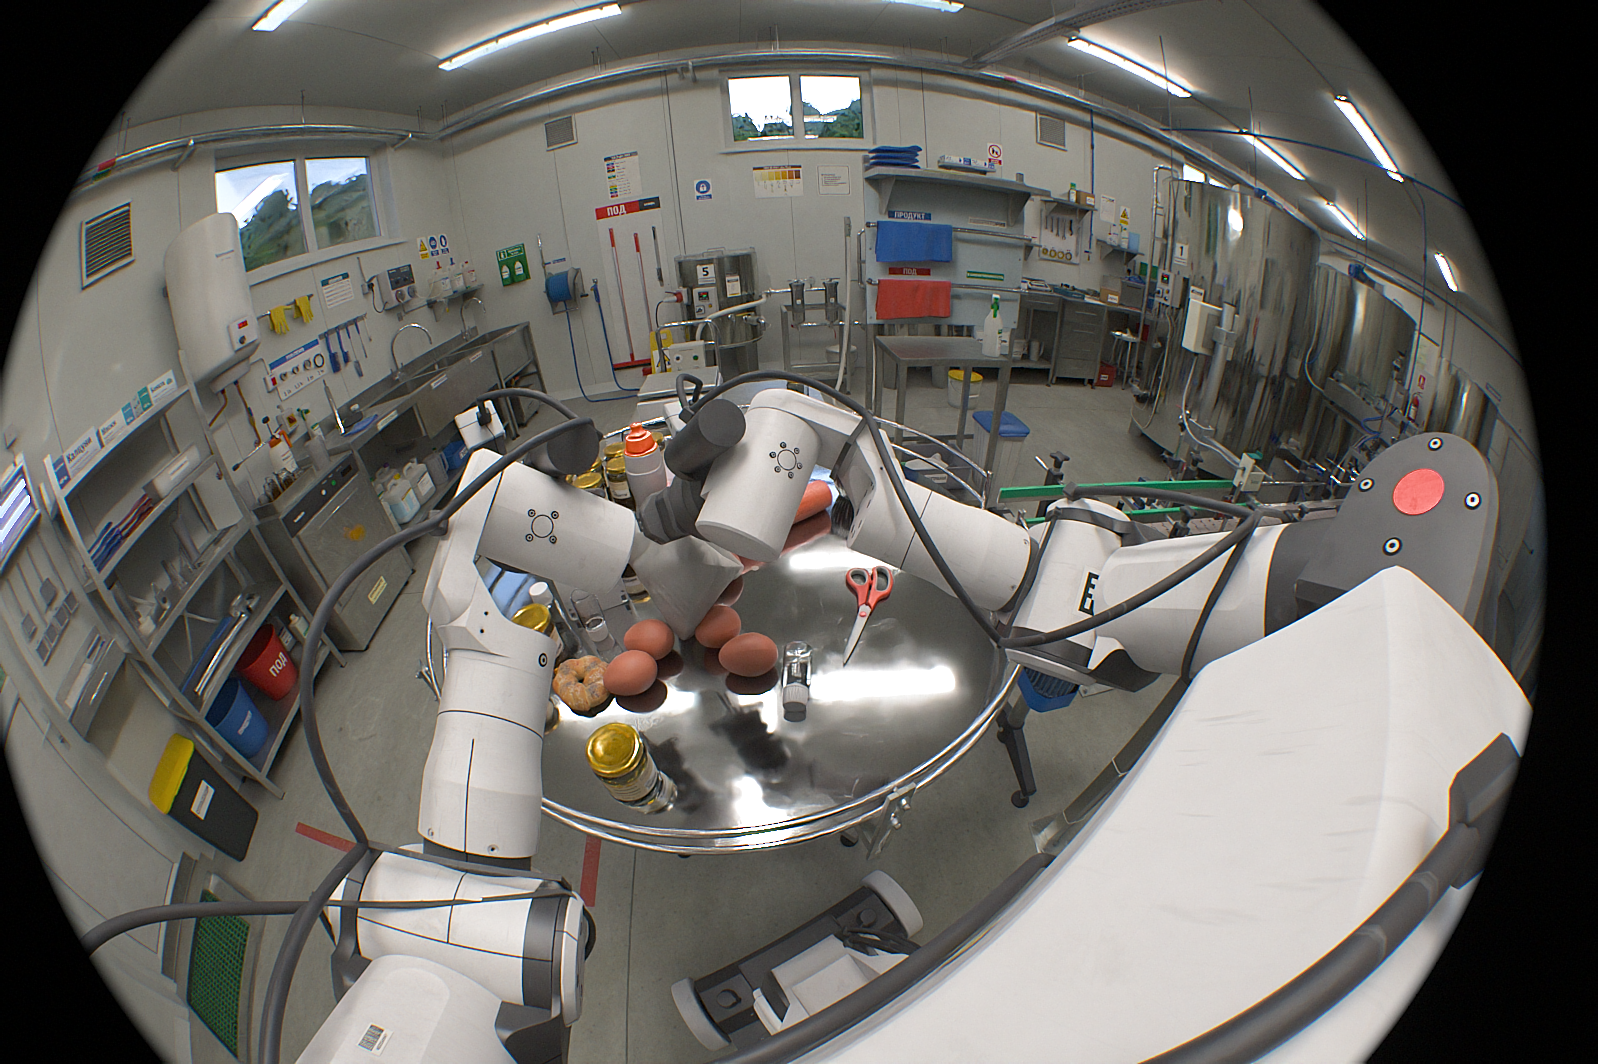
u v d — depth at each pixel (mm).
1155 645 223
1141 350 4172
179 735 809
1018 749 1216
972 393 3356
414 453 3034
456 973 125
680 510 431
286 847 1003
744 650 616
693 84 2664
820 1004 408
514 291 3686
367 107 1528
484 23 1220
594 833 446
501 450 376
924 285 1798
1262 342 1605
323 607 136
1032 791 1139
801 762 542
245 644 1162
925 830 1189
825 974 435
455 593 224
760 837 471
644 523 498
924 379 4048
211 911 55
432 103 2030
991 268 1810
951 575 290
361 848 143
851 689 620
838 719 585
